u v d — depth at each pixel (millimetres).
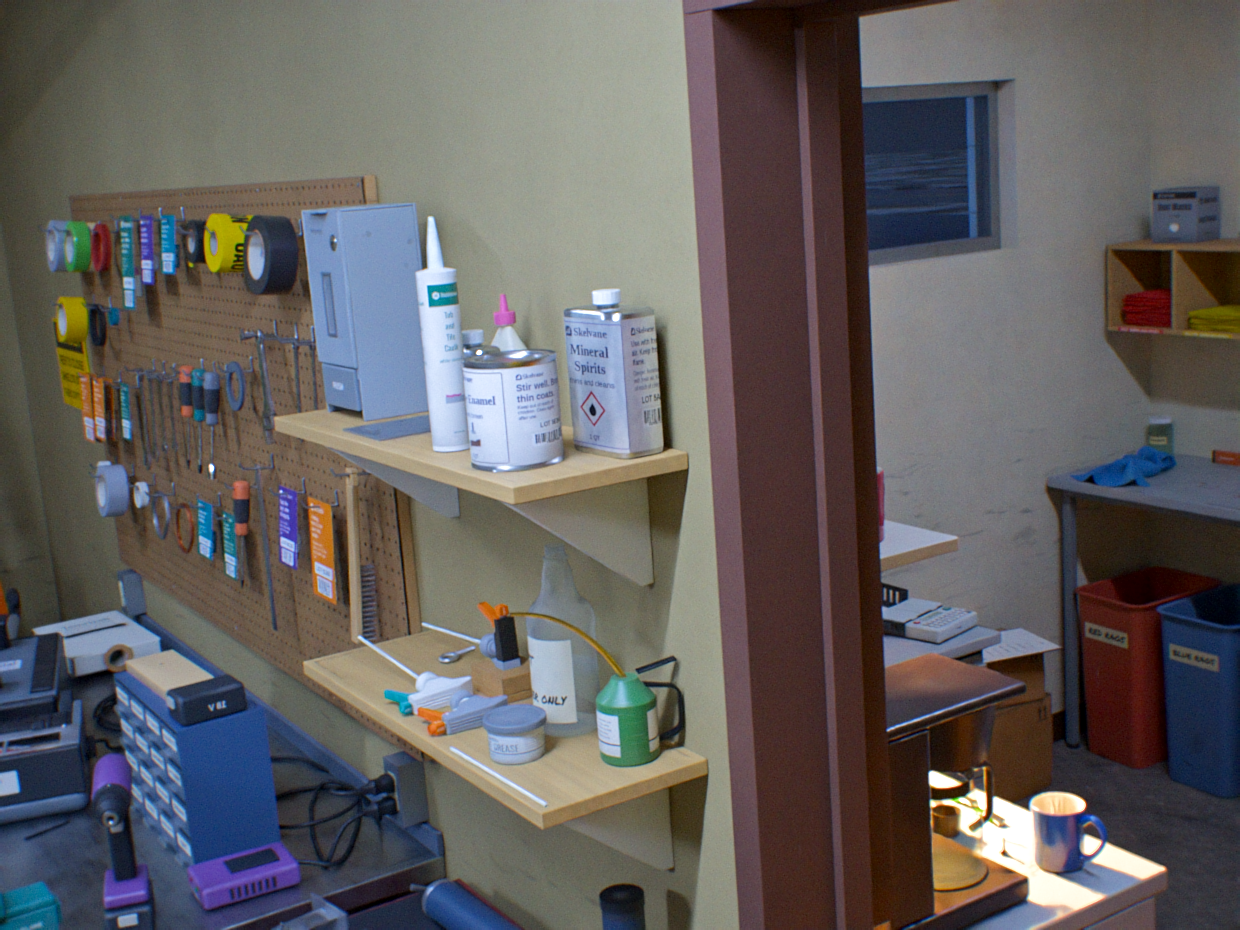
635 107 1737
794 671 1771
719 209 1636
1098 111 4820
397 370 2157
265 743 2610
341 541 2671
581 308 1775
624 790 1778
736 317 1660
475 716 1987
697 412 1736
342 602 2717
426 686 2083
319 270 2172
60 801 2851
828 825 1832
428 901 2320
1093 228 4878
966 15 4470
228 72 2821
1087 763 4915
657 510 1842
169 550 3626
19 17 4081
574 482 1686
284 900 2460
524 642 2199
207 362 3137
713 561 1760
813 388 1726
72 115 3795
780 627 1751
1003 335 4724
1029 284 4756
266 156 2731
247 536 3109
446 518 2350
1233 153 4719
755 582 1723
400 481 2245
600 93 1793
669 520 1823
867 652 1830
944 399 4625
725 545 1732
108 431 3737
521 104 1950
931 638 3845
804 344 1716
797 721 1784
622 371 1722
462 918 2241
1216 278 4782
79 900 2513
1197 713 4605
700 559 1782
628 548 1846
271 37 2617
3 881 2604
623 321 1712
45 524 4910
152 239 3182
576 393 1795
